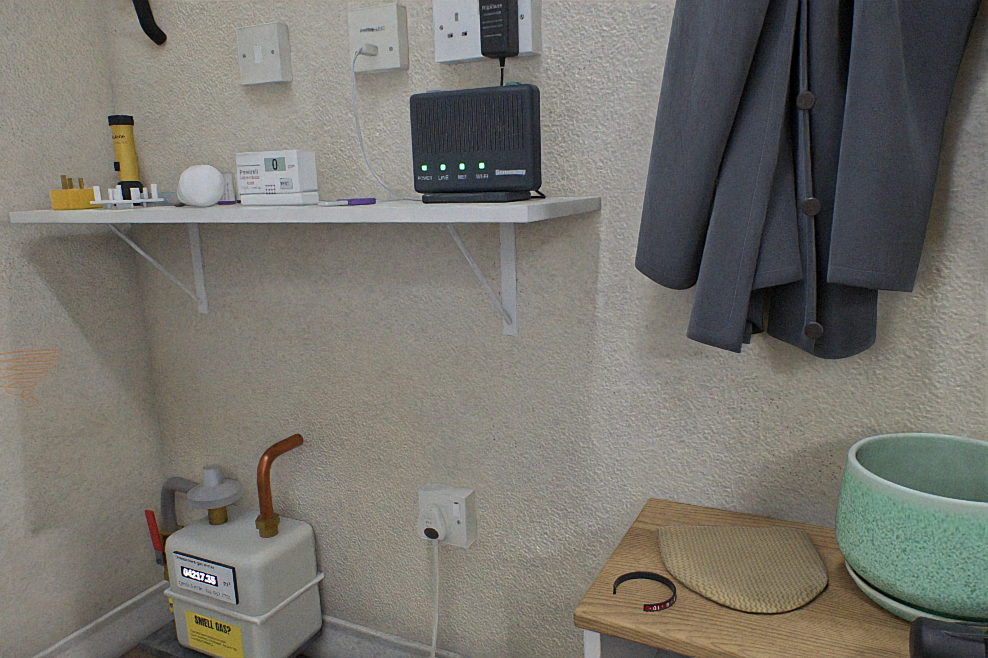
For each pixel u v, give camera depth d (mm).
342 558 1339
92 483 1371
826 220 760
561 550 1128
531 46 951
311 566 1311
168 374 1448
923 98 750
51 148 1261
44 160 1252
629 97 943
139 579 1477
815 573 800
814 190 755
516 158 873
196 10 1229
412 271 1144
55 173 1270
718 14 722
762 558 834
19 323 1233
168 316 1413
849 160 704
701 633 717
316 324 1253
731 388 962
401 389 1201
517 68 1002
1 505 1226
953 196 810
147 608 1480
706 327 785
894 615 735
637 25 921
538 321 1066
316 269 1228
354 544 1319
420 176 936
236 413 1385
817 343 825
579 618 759
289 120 1190
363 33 1067
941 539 665
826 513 941
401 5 1046
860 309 802
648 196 862
